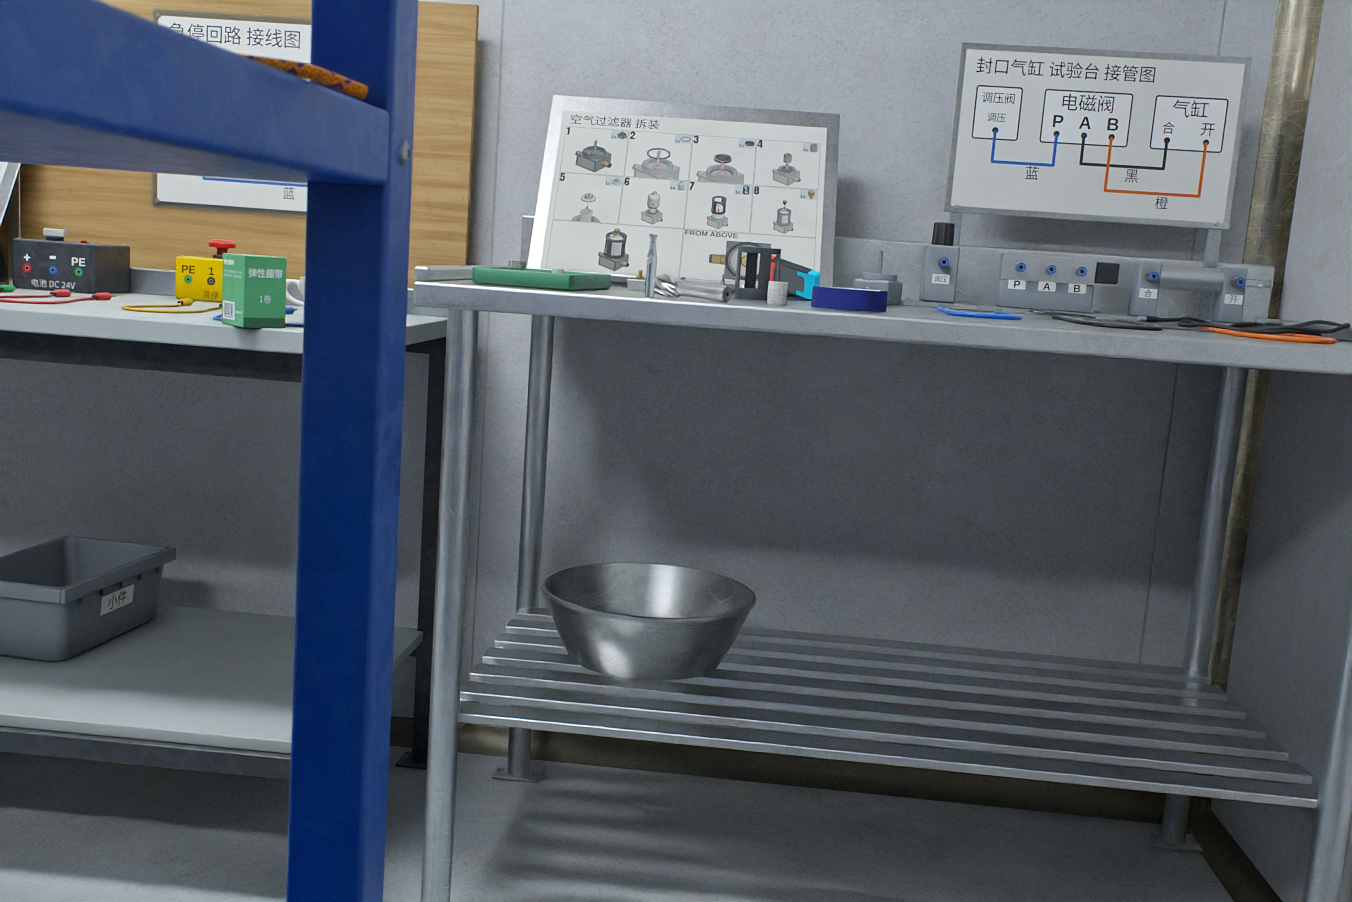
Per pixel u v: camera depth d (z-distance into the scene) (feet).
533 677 6.021
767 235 6.495
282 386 7.530
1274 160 6.871
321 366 1.774
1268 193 6.899
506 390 7.421
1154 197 6.700
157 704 5.902
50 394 7.656
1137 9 6.845
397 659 6.789
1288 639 6.378
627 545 7.490
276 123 1.342
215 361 5.328
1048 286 6.508
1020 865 6.675
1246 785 5.332
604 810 6.968
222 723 5.730
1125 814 7.385
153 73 1.081
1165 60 6.602
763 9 7.005
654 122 6.775
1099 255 6.786
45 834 6.280
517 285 5.191
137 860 6.085
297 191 7.146
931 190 7.064
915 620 7.408
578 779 7.349
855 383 7.246
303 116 1.413
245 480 7.630
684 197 6.588
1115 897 6.406
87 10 0.975
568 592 6.663
